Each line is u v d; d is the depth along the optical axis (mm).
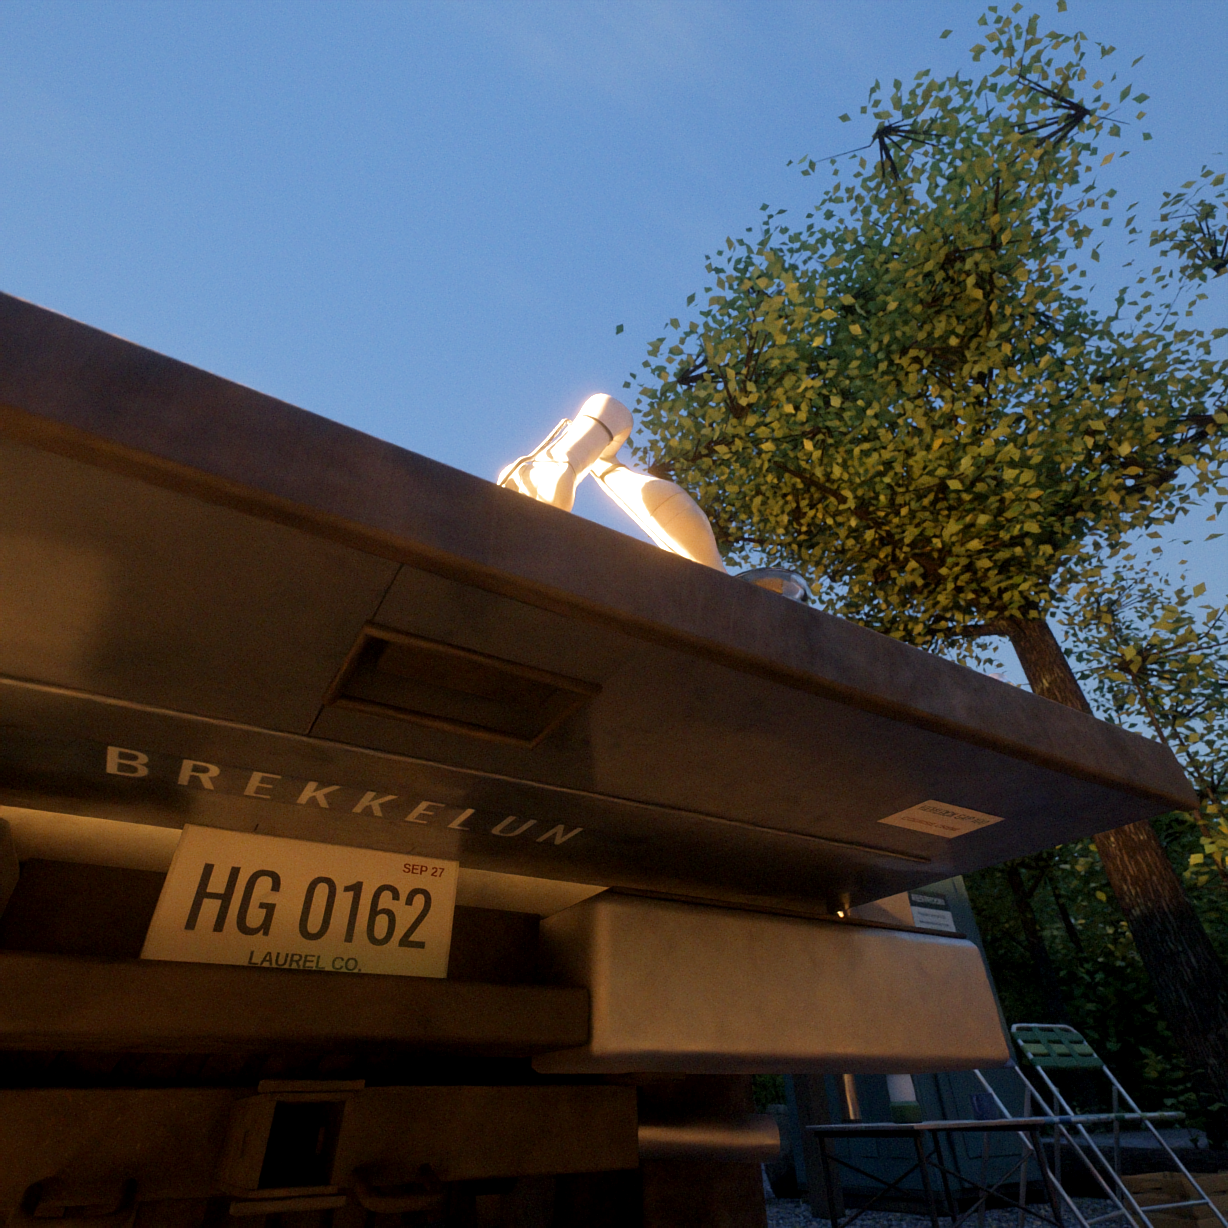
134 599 435
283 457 378
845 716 584
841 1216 4029
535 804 712
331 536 384
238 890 742
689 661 508
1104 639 7433
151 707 539
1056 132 6235
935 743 631
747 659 497
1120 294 10299
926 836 843
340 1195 541
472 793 684
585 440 1068
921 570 7051
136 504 370
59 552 399
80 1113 636
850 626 585
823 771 676
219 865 745
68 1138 624
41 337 342
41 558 403
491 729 591
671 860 876
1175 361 10054
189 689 524
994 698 650
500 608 451
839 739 619
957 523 6978
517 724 611
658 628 465
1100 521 8213
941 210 7959
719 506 7573
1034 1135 2496
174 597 434
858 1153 4462
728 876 940
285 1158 679
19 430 322
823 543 8159
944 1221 3814
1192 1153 4221
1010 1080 4691
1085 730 715
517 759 638
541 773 664
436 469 432
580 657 500
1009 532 6588
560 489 923
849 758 653
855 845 861
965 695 624
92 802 697
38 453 341
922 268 7286
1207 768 9468
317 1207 531
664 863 886
